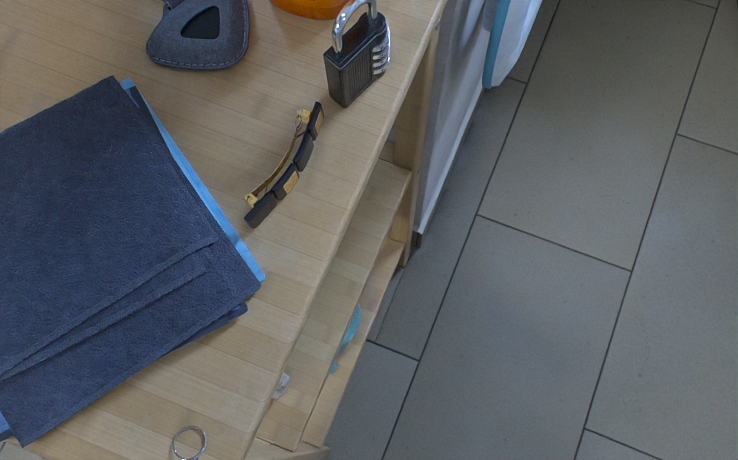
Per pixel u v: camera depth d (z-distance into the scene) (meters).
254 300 0.423
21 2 0.485
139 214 0.413
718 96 1.350
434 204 1.188
